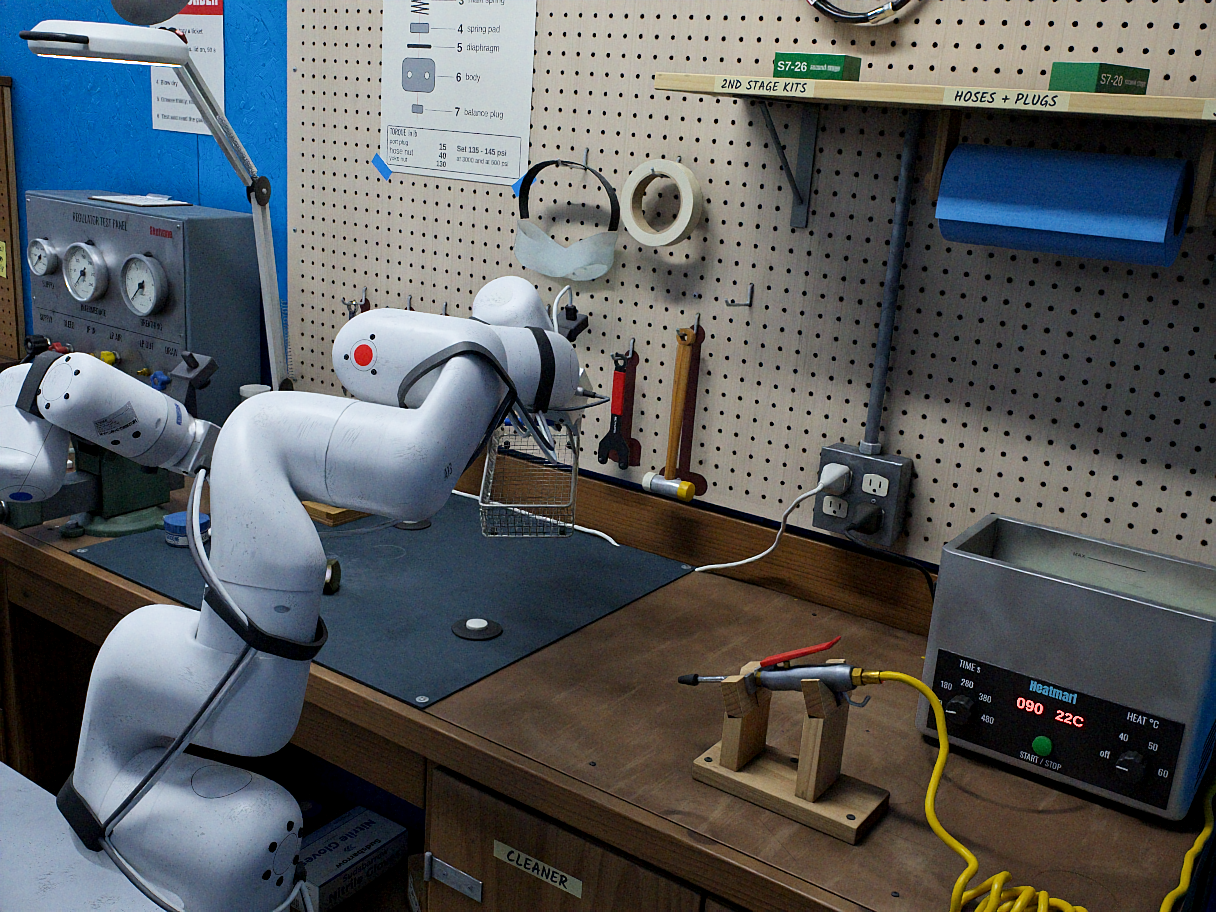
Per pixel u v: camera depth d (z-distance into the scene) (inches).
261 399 36.30
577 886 45.54
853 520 57.22
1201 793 47.13
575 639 56.86
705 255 63.13
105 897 48.07
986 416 56.10
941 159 50.45
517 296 50.10
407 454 34.62
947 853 41.96
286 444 35.57
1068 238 47.32
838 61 51.04
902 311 57.51
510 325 49.81
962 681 47.71
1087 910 36.74
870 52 56.10
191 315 79.49
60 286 87.14
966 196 48.86
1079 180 46.52
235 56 82.67
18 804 53.77
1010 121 53.06
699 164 62.35
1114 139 50.77
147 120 89.44
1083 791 46.66
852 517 59.02
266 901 34.25
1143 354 51.67
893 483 57.45
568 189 67.39
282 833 34.07
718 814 43.32
